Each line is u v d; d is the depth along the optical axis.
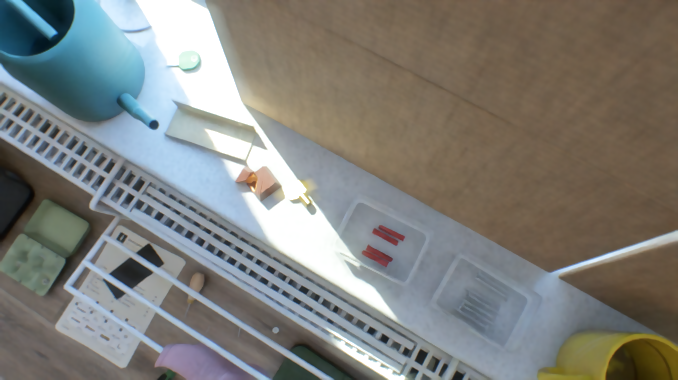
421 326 0.497
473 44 0.270
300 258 0.517
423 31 0.283
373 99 0.388
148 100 0.567
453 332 0.495
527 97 0.284
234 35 0.423
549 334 0.493
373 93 0.379
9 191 1.212
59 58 0.447
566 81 0.256
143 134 0.556
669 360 0.418
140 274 1.247
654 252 0.358
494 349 0.490
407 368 0.582
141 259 0.685
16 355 1.210
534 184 0.367
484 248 0.516
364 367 1.191
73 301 1.240
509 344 0.491
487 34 0.257
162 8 0.599
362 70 0.359
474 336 0.493
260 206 0.532
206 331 1.218
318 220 0.527
